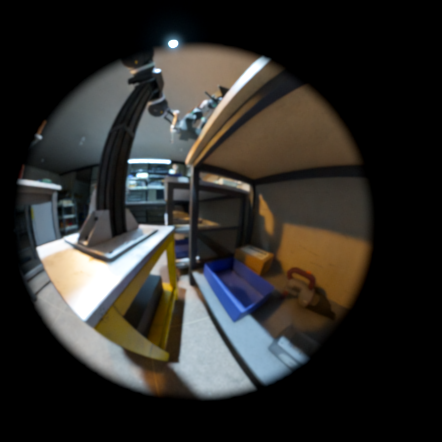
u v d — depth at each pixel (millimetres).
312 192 232
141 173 2558
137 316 144
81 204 2811
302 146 118
